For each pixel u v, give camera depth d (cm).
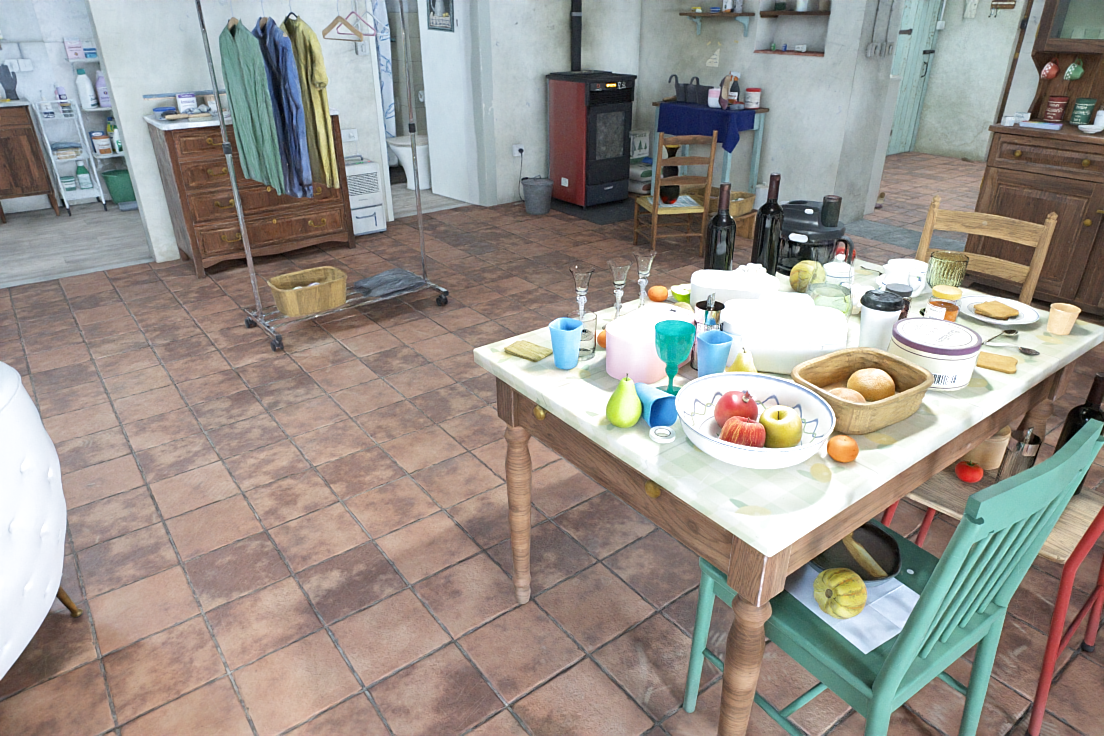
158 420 290.8
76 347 353.5
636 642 188.7
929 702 172.1
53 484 171.3
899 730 165.5
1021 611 197.7
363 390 312.7
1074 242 370.5
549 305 399.9
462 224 547.9
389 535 227.2
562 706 171.6
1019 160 380.1
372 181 509.0
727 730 138.0
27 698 174.2
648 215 568.7
